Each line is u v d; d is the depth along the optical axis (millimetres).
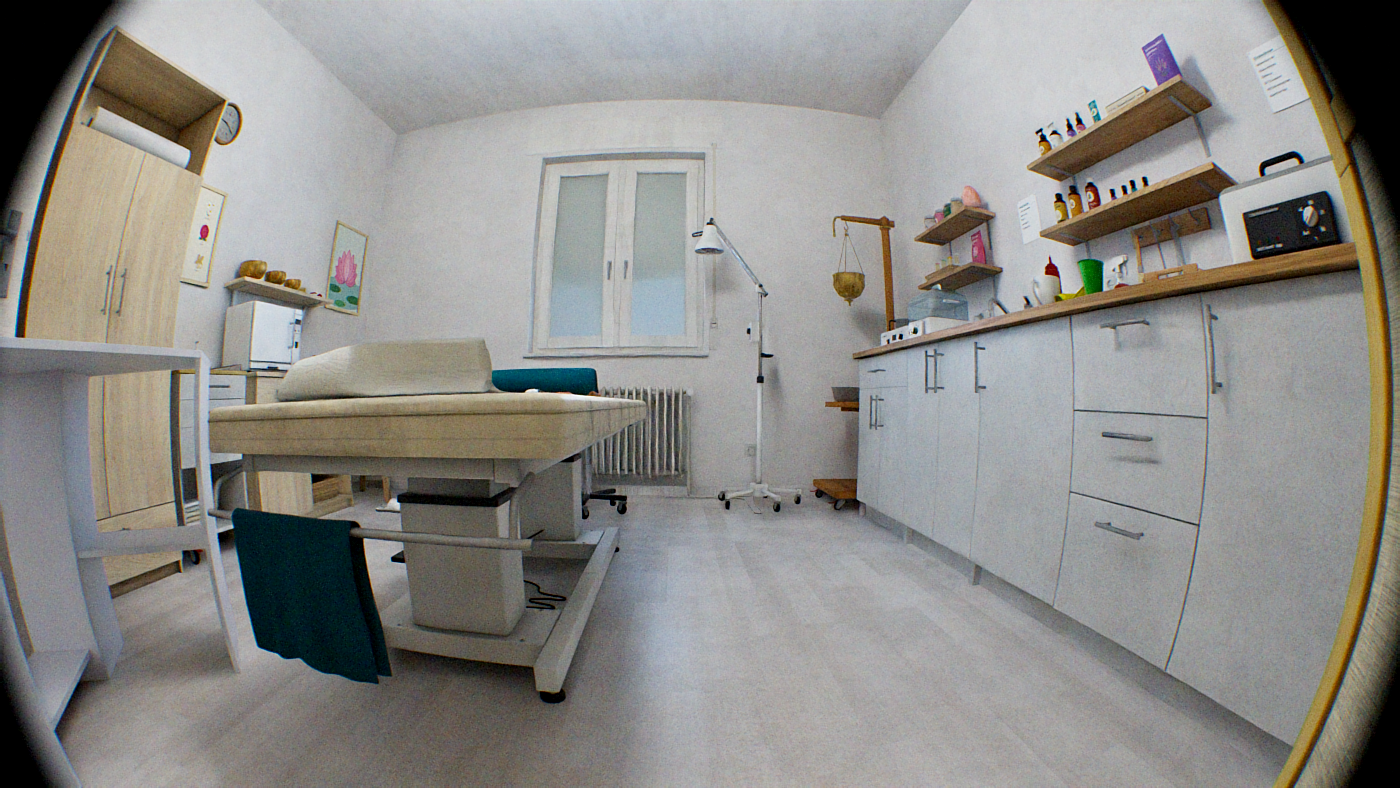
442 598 1101
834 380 3722
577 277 3737
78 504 487
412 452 643
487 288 3573
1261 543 467
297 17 1438
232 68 1227
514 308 3594
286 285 2298
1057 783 592
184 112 956
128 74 512
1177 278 661
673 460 3596
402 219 3490
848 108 3475
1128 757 572
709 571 2008
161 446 1140
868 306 3692
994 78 1894
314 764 605
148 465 1058
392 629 1077
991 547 1560
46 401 367
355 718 798
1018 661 1087
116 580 807
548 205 3650
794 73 3044
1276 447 442
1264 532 462
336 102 2383
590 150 3522
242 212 1804
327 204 2686
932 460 2049
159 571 1096
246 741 572
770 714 998
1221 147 683
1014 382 1438
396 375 772
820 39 2567
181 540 747
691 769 810
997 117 1990
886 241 3269
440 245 3527
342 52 2001
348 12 1627
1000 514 1518
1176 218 1000
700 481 3736
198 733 510
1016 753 721
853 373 3723
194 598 1070
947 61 2304
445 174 3479
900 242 3548
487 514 1091
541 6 2155
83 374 524
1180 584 694
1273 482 448
